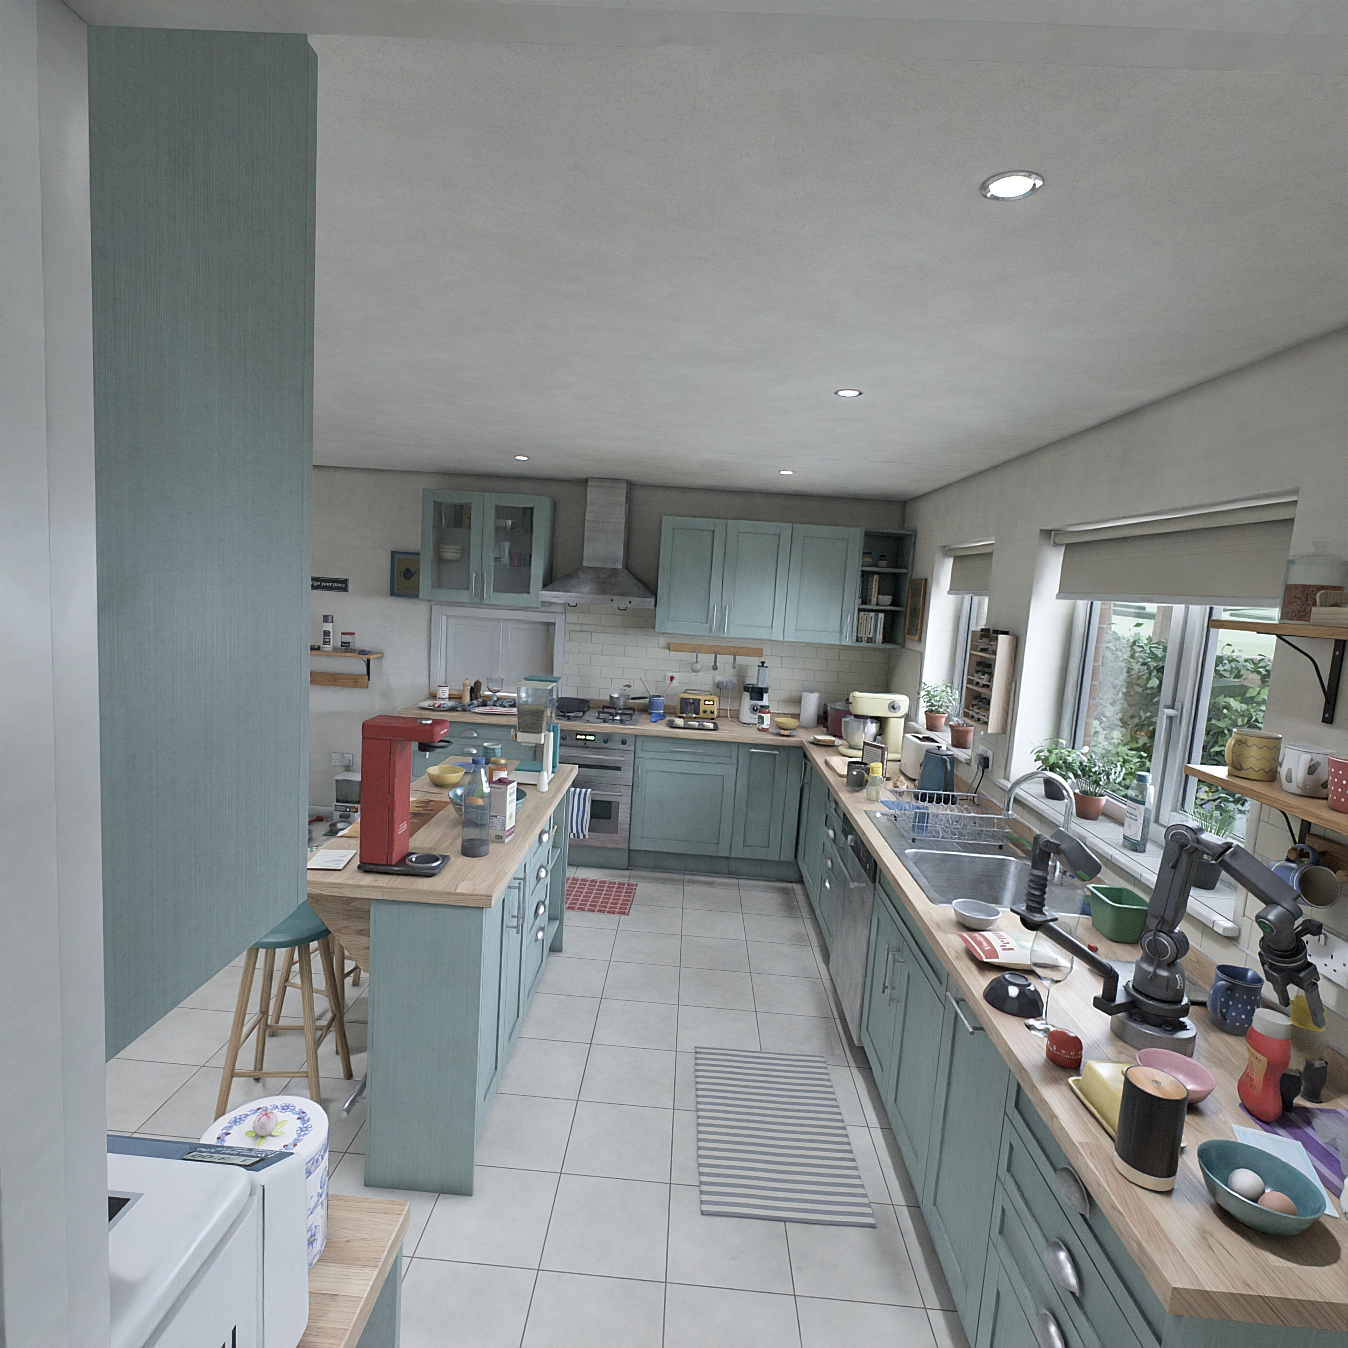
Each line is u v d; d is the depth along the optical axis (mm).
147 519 470
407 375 2541
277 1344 799
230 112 521
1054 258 1381
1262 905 1710
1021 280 1483
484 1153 2383
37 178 297
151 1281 603
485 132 1102
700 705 5030
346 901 2184
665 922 4085
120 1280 599
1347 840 1504
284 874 664
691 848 4710
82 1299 378
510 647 5311
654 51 910
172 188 472
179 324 486
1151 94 928
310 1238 950
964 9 272
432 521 4821
